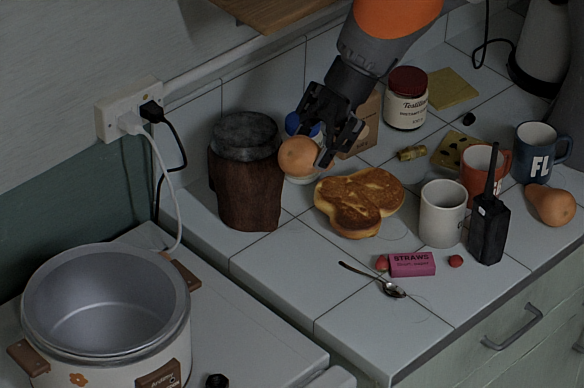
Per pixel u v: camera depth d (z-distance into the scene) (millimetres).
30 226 2296
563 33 2813
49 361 2040
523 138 2692
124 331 2207
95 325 2207
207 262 2494
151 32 2290
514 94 2888
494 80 2913
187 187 2548
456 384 2547
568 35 2817
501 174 2576
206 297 2361
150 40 2298
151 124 2398
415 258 2471
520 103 2869
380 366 2307
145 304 2238
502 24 3064
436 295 2443
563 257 2598
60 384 2063
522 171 2663
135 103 2306
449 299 2440
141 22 2259
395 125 2731
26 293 2085
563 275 2668
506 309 2543
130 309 2242
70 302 2201
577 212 2652
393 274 2451
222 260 2451
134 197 2471
